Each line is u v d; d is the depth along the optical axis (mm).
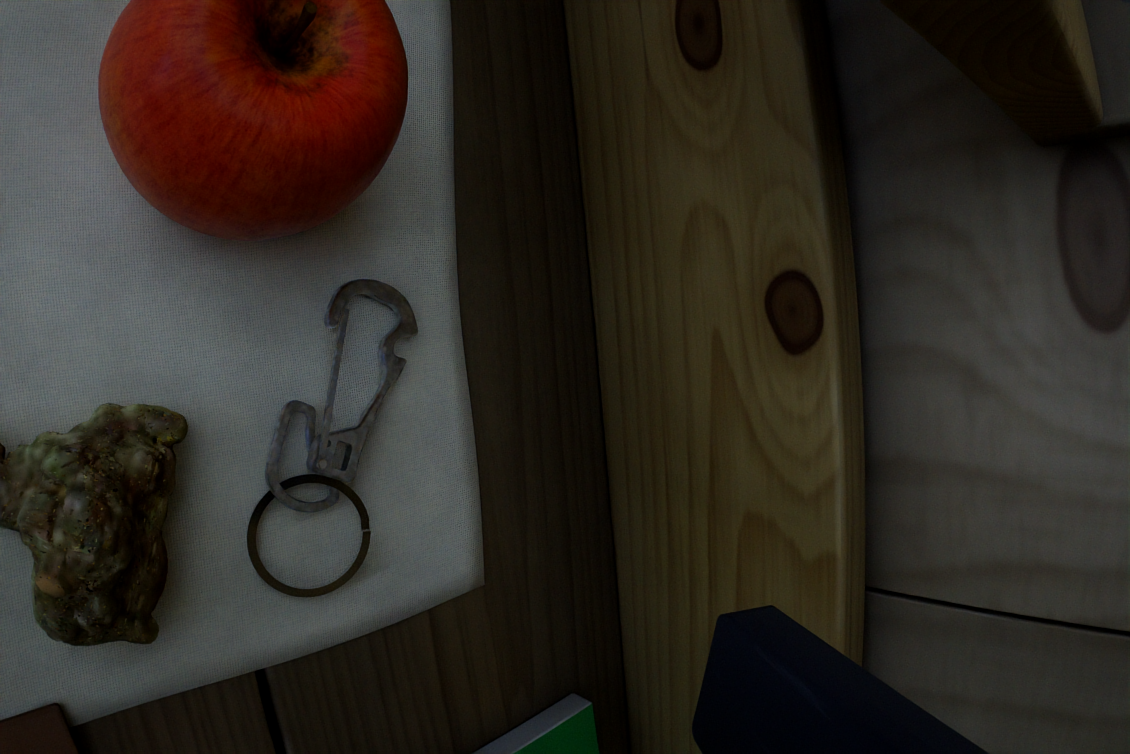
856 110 166
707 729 75
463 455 190
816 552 169
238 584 146
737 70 169
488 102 198
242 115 99
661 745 223
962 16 63
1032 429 141
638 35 193
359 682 167
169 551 136
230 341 147
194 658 137
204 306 143
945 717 162
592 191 218
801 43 154
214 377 144
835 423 162
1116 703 125
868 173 167
